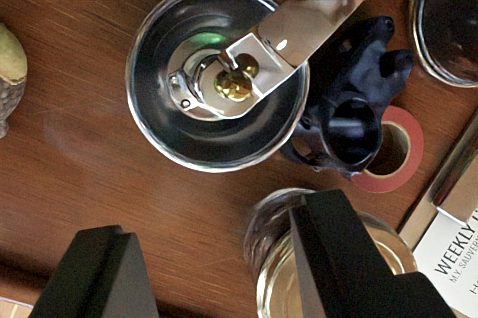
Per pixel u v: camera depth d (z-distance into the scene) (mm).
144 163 292
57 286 50
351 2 200
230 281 322
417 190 339
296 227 57
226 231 313
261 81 209
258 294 246
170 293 314
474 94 332
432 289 53
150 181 295
